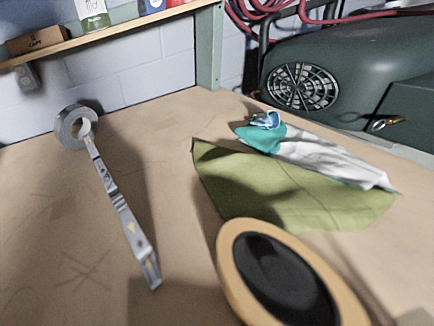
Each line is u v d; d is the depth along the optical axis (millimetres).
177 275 217
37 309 225
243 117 438
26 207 377
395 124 326
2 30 520
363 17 463
